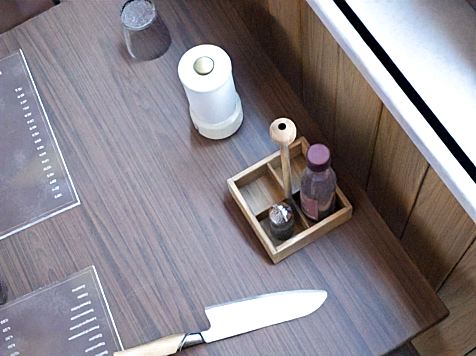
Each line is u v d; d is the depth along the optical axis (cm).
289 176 99.5
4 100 122.0
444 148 82.8
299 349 103.5
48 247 112.5
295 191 107.6
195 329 105.8
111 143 118.2
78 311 107.6
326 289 106.3
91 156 117.6
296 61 128.6
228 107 109.4
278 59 139.5
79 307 107.8
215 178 114.3
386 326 103.6
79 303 108.0
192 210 112.6
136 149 117.4
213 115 109.4
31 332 107.1
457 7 89.4
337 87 114.4
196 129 117.7
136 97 120.9
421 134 83.7
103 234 112.5
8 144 118.9
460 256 104.3
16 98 121.9
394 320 103.8
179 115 118.9
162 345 102.9
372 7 90.5
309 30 112.5
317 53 114.9
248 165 114.6
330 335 103.8
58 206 114.1
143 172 115.8
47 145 118.2
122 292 108.9
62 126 120.1
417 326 103.2
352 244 108.4
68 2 129.2
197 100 105.5
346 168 113.0
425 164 97.3
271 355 103.5
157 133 118.1
